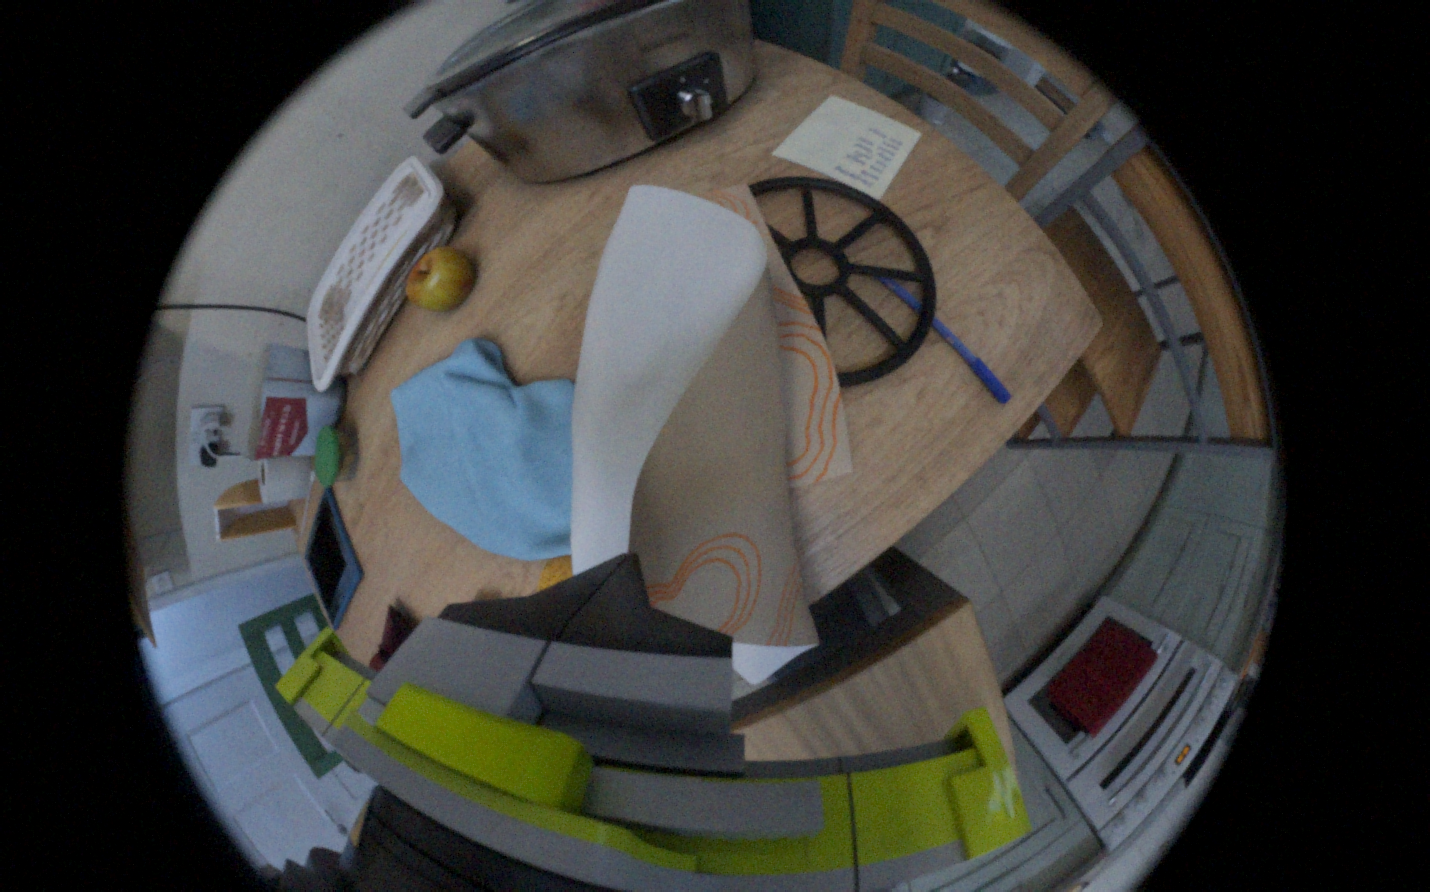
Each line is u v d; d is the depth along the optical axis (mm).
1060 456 812
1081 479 800
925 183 193
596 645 69
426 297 235
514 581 298
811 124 199
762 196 222
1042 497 844
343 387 314
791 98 195
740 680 1079
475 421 258
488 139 153
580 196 244
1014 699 798
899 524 240
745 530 174
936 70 416
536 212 252
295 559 589
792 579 202
